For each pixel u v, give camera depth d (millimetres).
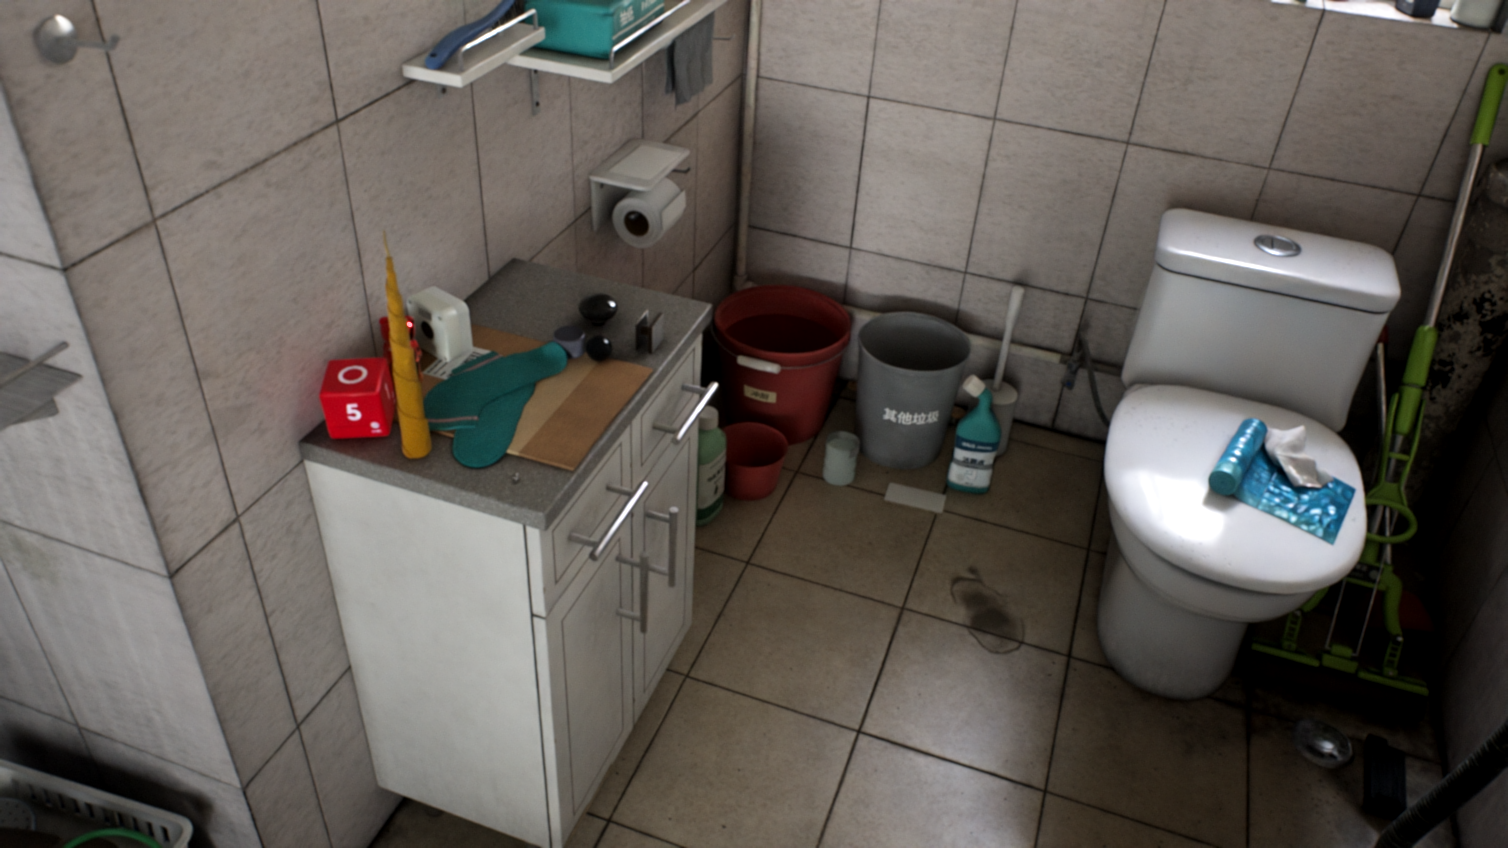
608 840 1646
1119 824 1715
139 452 1017
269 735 1316
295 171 1120
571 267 1775
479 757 1460
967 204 2306
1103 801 1747
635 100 1849
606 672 1509
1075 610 2078
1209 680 1899
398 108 1253
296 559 1281
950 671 1942
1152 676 1908
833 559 2152
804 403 2352
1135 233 2221
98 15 868
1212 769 1807
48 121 849
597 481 1304
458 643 1337
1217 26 1970
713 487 2163
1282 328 1888
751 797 1718
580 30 1408
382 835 1633
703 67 1943
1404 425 1882
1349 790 1789
